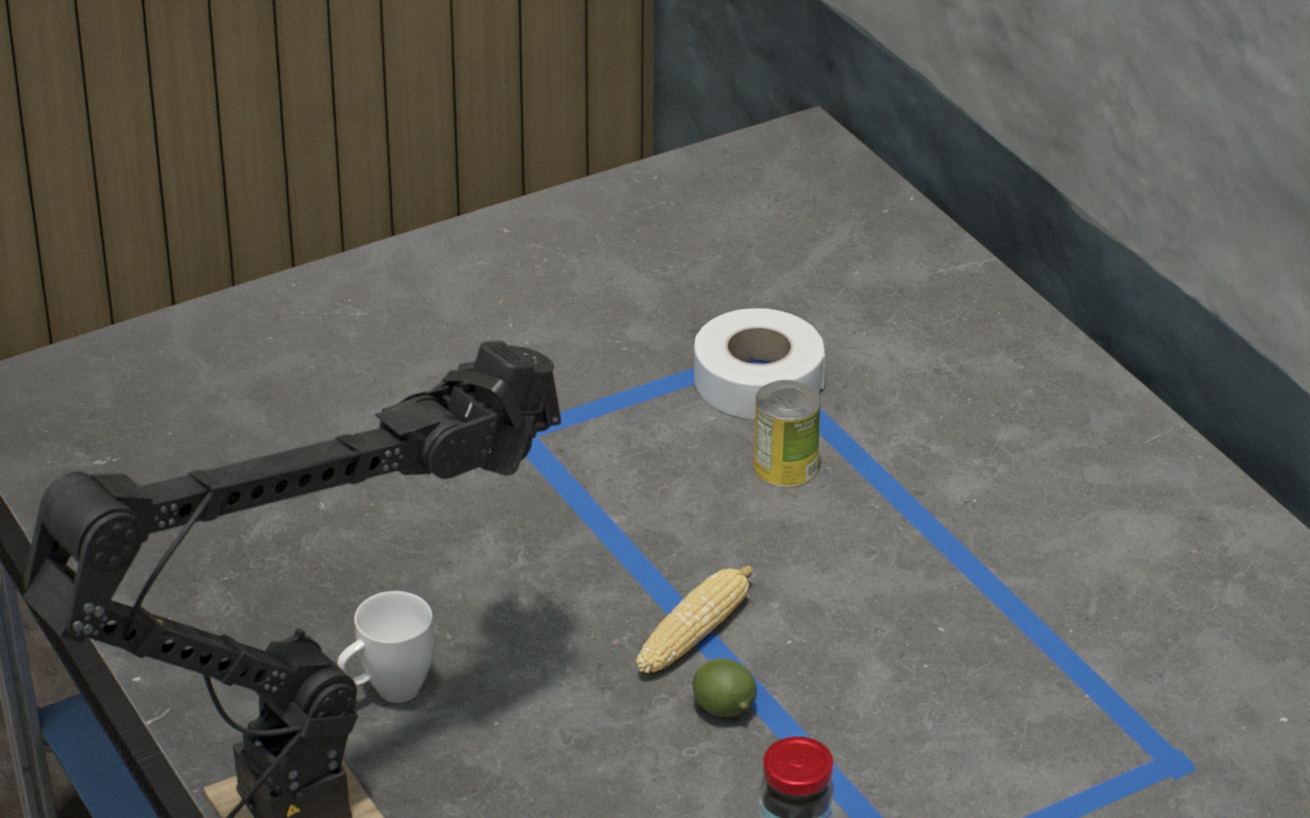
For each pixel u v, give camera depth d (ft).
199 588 10.984
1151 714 10.501
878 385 12.025
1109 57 11.876
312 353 12.154
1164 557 11.189
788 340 11.969
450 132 15.010
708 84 15.003
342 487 11.468
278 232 14.778
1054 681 10.638
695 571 11.102
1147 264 12.104
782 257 12.736
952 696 10.572
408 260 12.689
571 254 12.736
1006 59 12.544
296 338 12.235
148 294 14.556
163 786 10.166
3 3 13.221
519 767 10.263
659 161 13.324
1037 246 12.796
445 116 14.938
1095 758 10.322
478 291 12.513
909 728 10.440
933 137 13.266
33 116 13.638
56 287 14.235
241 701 10.503
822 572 11.105
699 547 11.212
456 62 14.788
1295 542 11.264
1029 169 12.660
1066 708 10.525
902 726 10.448
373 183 14.928
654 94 15.571
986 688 10.607
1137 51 11.693
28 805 13.290
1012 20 12.408
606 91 15.403
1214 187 11.529
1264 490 11.514
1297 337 11.355
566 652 10.737
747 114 14.740
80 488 8.728
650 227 12.905
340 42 14.347
